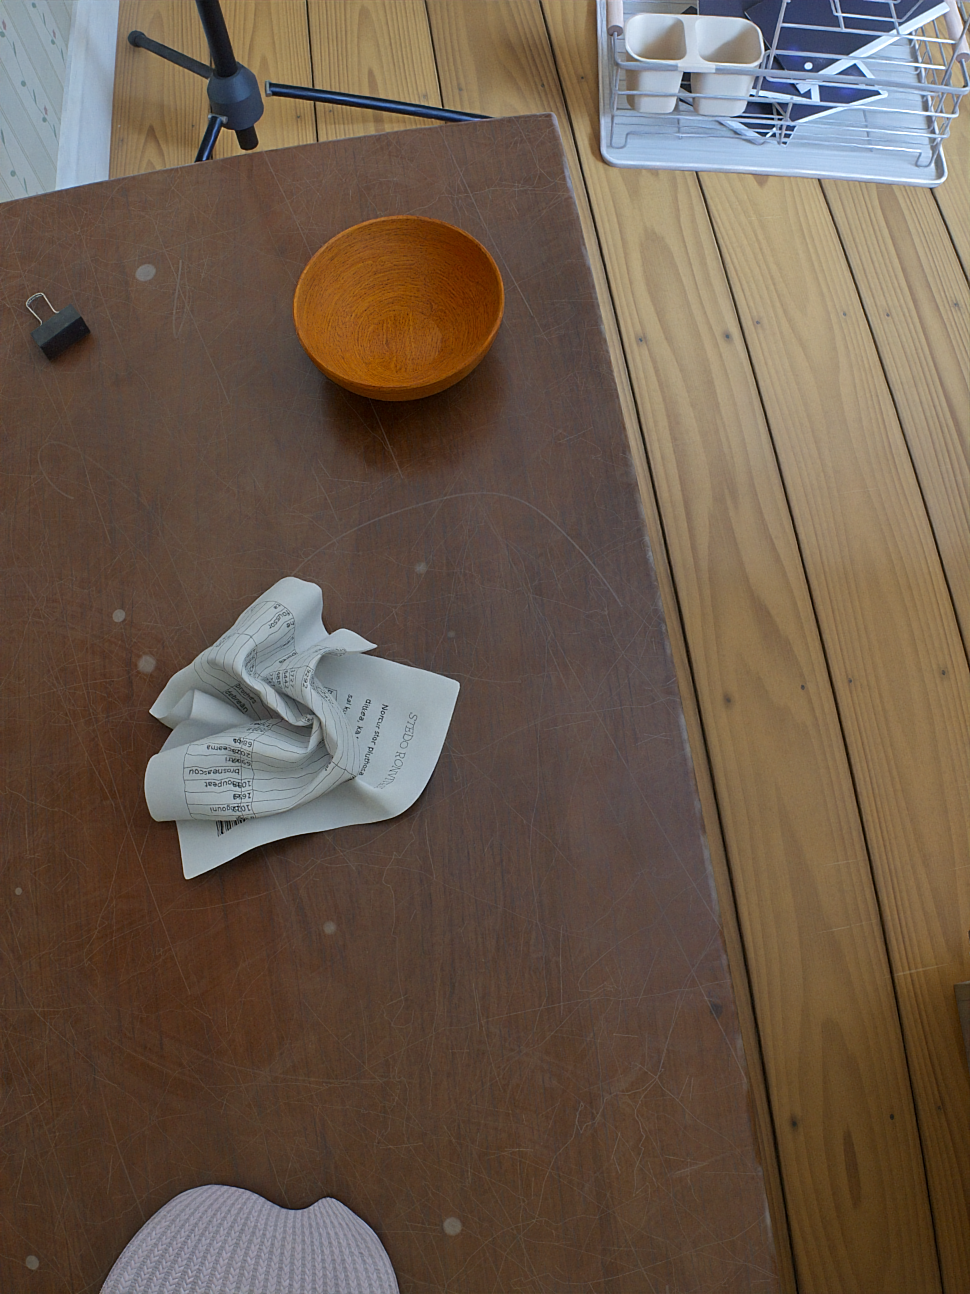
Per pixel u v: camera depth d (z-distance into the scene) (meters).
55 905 0.569
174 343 0.673
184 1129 0.533
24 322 0.682
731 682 1.116
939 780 1.079
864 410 1.208
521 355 0.663
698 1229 0.513
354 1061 0.543
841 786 1.080
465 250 0.637
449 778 0.586
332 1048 0.545
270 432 0.651
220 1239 0.496
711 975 0.552
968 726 1.095
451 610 0.614
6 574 0.628
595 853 0.572
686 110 1.344
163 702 0.595
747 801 1.079
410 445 0.646
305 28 1.411
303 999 0.553
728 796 1.081
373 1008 0.551
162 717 0.582
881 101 1.349
